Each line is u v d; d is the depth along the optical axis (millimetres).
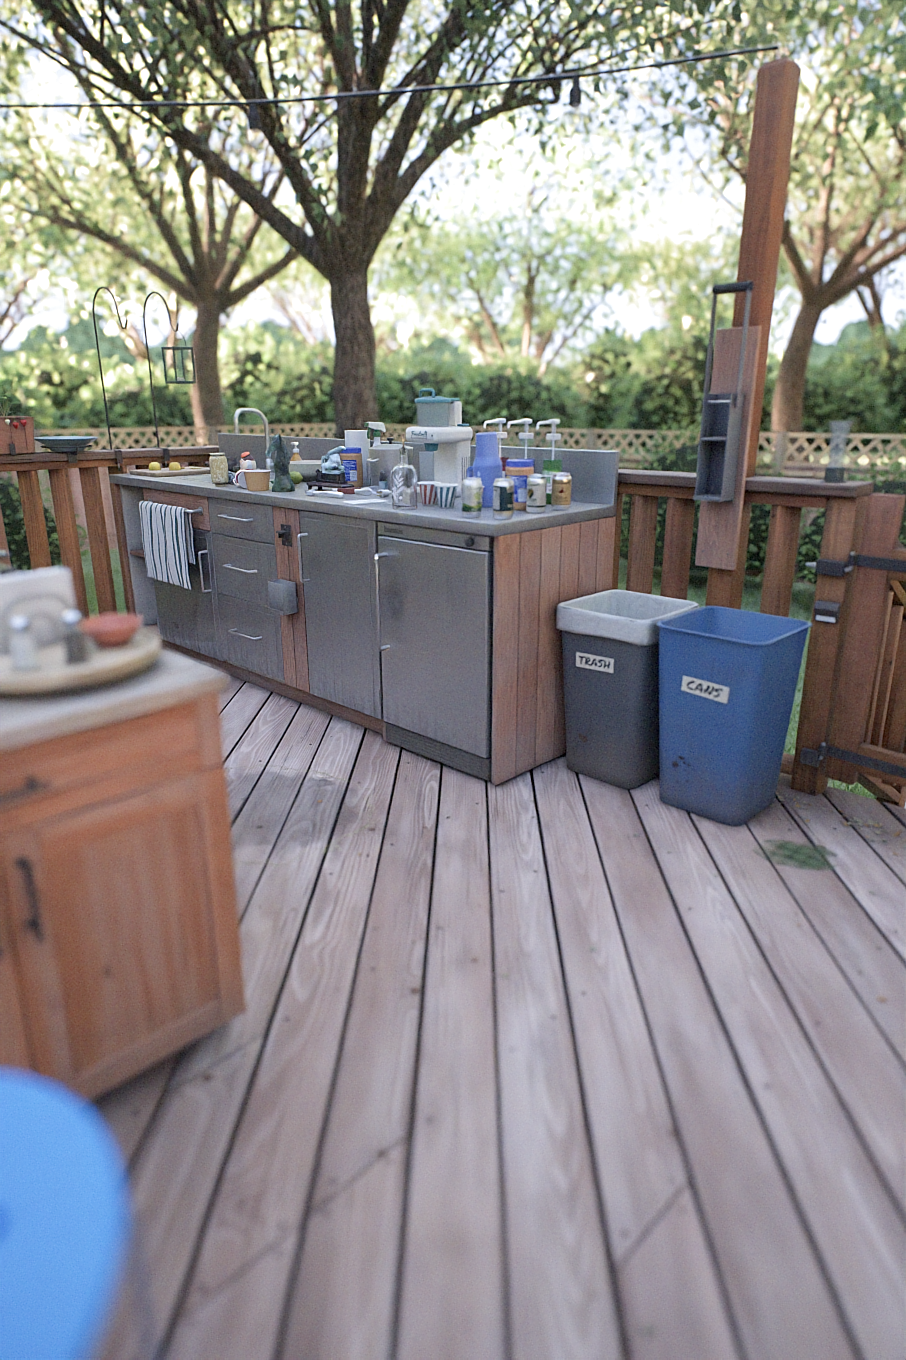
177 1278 1327
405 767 3113
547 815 2749
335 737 3392
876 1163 1520
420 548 2925
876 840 2595
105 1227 695
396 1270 1336
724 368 2722
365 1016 1864
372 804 2829
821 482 2630
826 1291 1307
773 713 2626
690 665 2611
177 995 1652
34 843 1381
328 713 3653
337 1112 1618
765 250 2609
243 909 2255
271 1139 1562
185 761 1546
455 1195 1452
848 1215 1423
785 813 2760
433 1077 1698
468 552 2773
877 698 3216
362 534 3121
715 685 2570
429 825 2688
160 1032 1636
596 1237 1383
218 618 3977
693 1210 1428
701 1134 1569
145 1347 815
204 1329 1257
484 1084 1680
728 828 2664
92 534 4505
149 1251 1368
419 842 2586
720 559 2872
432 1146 1545
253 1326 1259
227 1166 1512
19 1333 619
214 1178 1489
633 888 2340
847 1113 1630
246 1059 1748
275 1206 1437
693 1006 1891
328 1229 1397
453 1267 1337
